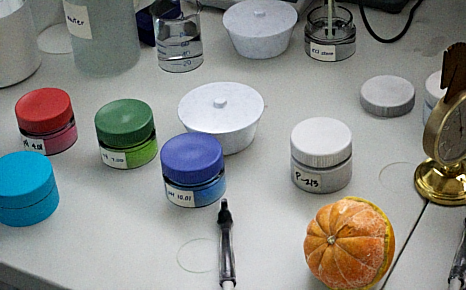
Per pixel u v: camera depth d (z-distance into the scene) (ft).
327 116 2.955
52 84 3.208
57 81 3.221
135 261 2.495
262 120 2.961
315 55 3.185
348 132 2.639
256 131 2.917
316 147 2.594
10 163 2.672
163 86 3.150
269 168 2.770
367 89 2.980
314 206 2.623
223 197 2.680
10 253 2.548
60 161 2.862
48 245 2.565
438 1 3.489
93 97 3.127
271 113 2.987
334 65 3.184
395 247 2.471
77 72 3.257
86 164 2.842
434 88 2.782
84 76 3.234
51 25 3.536
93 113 3.053
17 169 2.648
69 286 2.435
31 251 2.550
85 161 2.854
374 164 2.752
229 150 2.809
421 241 2.482
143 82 3.178
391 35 3.315
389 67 3.153
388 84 2.995
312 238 2.306
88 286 2.431
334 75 3.135
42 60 3.338
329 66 3.181
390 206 2.601
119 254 2.520
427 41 3.269
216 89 2.902
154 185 2.742
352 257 2.236
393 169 2.728
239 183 2.724
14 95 3.171
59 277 2.463
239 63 3.232
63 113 2.818
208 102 2.844
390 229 2.281
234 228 2.574
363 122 2.918
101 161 2.849
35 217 2.625
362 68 3.158
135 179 2.770
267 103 3.032
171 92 3.119
